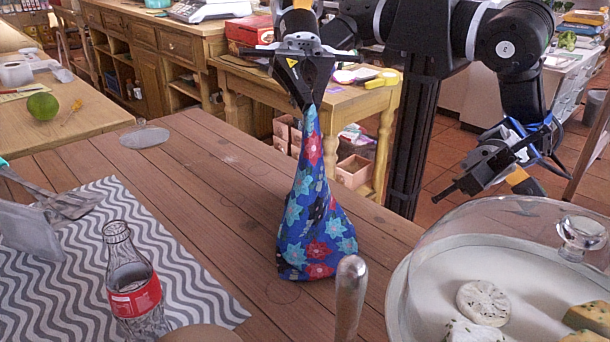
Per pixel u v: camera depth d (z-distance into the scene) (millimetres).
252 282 517
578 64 2597
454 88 3168
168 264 542
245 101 2435
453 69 687
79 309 472
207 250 569
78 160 798
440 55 685
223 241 587
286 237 531
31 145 859
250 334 448
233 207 663
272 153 835
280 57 500
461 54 682
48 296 489
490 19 619
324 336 446
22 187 707
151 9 2501
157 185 719
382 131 1866
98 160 799
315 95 487
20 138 884
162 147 853
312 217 534
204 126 954
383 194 2284
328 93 1528
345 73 1672
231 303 485
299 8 526
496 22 606
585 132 3096
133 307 367
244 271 534
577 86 2871
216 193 699
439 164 2606
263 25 1841
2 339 434
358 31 775
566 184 2404
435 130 3086
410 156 851
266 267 541
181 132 922
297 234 535
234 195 694
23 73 1203
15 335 438
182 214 644
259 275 528
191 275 525
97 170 764
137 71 2755
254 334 448
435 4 656
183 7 2102
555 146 734
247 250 570
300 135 2153
